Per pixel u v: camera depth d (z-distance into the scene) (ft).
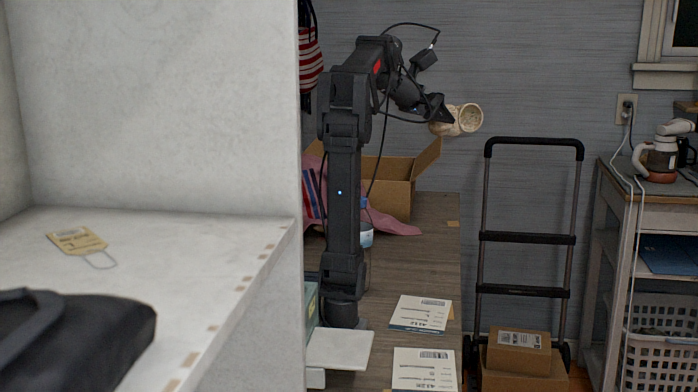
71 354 1.442
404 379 3.633
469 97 8.444
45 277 2.226
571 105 8.285
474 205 8.849
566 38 8.063
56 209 2.890
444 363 3.784
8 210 2.792
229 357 3.049
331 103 3.829
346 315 3.983
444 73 8.403
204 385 3.115
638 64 7.906
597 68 8.111
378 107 3.877
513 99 8.369
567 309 9.083
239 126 2.715
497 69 8.291
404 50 8.393
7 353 1.361
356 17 8.363
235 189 2.799
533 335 8.189
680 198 6.836
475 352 8.784
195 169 2.800
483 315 9.296
